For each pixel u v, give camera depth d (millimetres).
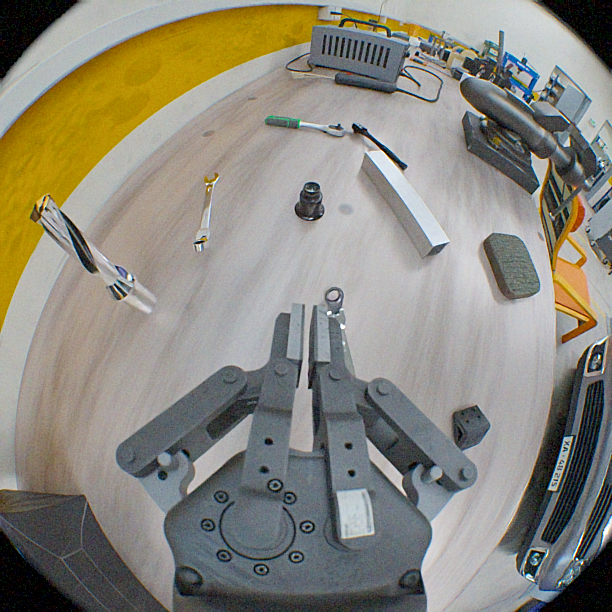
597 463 309
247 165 378
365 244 334
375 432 95
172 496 54
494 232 347
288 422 71
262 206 346
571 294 888
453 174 420
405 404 85
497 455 239
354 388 95
